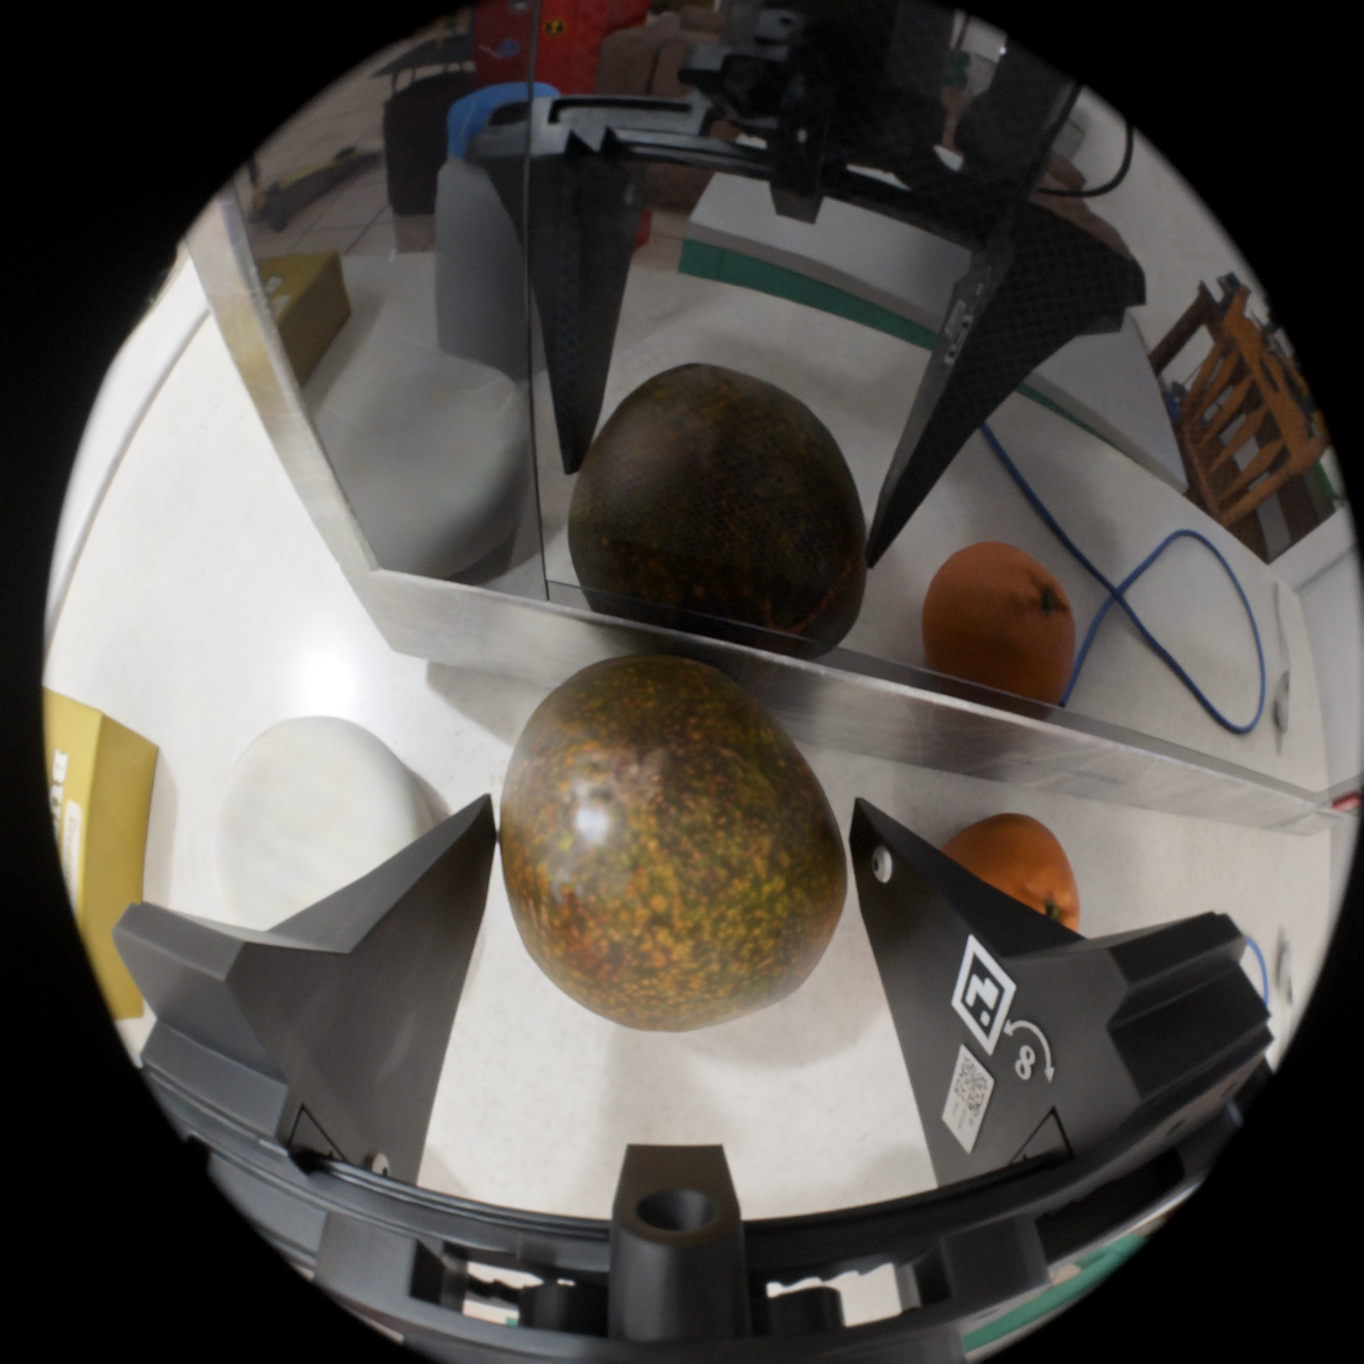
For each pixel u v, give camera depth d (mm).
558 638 138
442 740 175
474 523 100
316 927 69
